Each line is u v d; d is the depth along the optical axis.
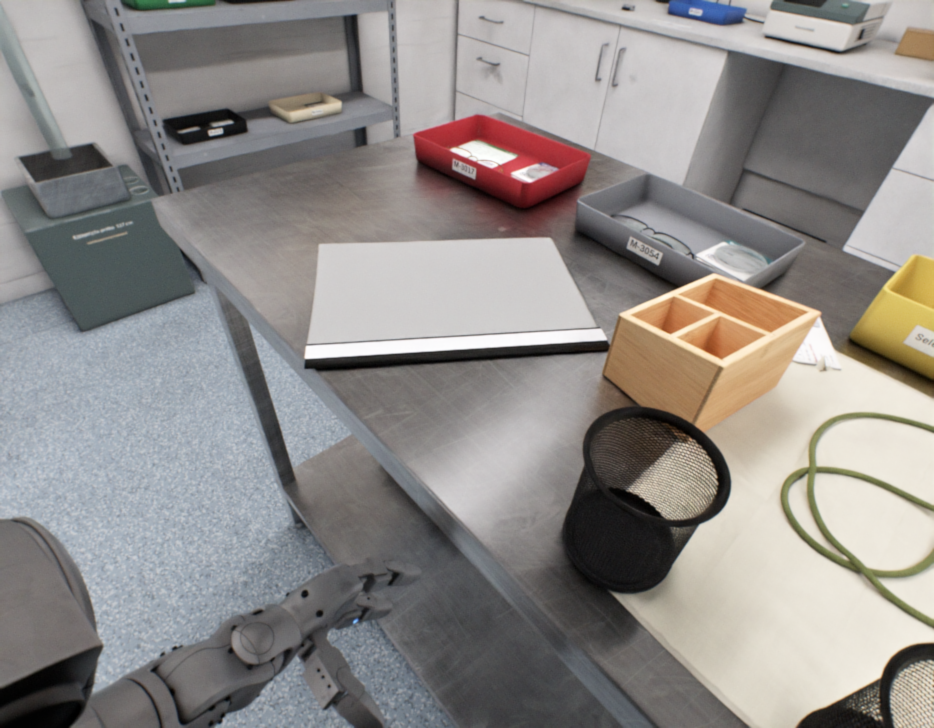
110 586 1.213
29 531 0.164
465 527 0.391
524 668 0.955
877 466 0.454
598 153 0.959
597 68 2.112
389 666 1.124
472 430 0.459
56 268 1.685
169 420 1.581
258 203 0.743
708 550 0.386
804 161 2.245
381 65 2.466
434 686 0.926
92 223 1.686
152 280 1.912
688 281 0.625
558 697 0.924
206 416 1.600
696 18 1.993
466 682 0.933
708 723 0.306
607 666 0.325
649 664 0.327
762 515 0.411
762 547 0.390
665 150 2.089
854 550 0.393
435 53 2.629
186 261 2.210
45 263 1.657
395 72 2.174
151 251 1.856
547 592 0.357
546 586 0.360
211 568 1.258
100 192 1.681
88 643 0.135
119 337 1.839
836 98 2.071
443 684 0.929
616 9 2.085
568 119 2.362
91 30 1.703
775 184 2.404
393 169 0.855
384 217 0.734
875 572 0.375
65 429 1.534
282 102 2.160
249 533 1.329
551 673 0.952
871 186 2.110
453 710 0.901
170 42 1.870
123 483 1.414
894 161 2.023
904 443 0.475
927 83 1.463
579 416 0.478
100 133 1.873
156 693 0.326
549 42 2.265
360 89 2.431
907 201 1.595
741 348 0.454
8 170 1.757
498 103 2.624
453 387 0.496
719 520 0.405
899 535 0.404
